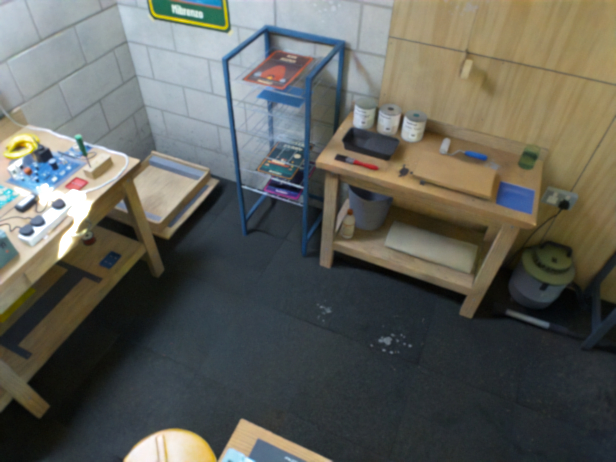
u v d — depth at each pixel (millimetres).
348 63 2207
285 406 2089
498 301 2517
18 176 1950
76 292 2148
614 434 2010
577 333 2379
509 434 2010
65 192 1897
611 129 1892
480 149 2158
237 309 2454
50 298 2118
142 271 2623
